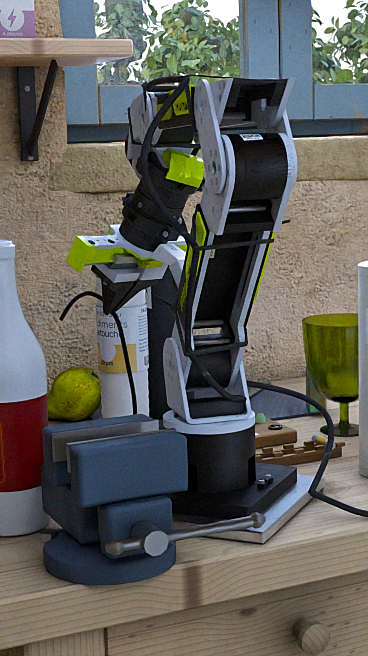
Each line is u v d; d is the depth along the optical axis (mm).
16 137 1555
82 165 1601
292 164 962
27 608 953
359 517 1123
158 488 962
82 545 998
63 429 999
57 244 1613
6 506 1087
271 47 1811
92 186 1611
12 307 1080
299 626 1103
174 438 964
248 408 1136
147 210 1232
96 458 934
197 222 1031
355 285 1835
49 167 1581
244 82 942
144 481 955
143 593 998
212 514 1097
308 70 1845
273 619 1099
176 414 1174
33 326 1618
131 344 1387
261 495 1114
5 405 1069
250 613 1086
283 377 1788
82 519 989
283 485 1165
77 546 996
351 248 1829
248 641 1090
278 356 1779
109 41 1408
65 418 1538
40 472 1100
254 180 956
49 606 962
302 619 1113
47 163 1579
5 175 1556
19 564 1024
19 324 1082
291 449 1333
